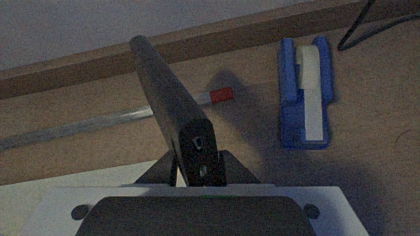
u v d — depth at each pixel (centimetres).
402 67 34.3
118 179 32.0
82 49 36.2
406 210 29.2
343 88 34.7
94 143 38.5
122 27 33.0
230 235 6.2
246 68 38.1
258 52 38.6
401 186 30.0
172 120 11.6
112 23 32.0
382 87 33.9
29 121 41.7
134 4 29.4
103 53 35.9
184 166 12.2
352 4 32.3
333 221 9.1
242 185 12.7
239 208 7.1
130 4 29.4
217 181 14.0
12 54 35.1
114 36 34.5
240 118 35.9
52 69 36.9
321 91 29.5
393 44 35.4
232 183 13.2
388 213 29.4
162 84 13.9
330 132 33.3
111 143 38.0
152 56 17.2
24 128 41.4
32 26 30.5
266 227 6.4
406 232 28.6
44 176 38.2
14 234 32.0
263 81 37.0
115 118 38.3
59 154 38.9
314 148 31.6
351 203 30.4
